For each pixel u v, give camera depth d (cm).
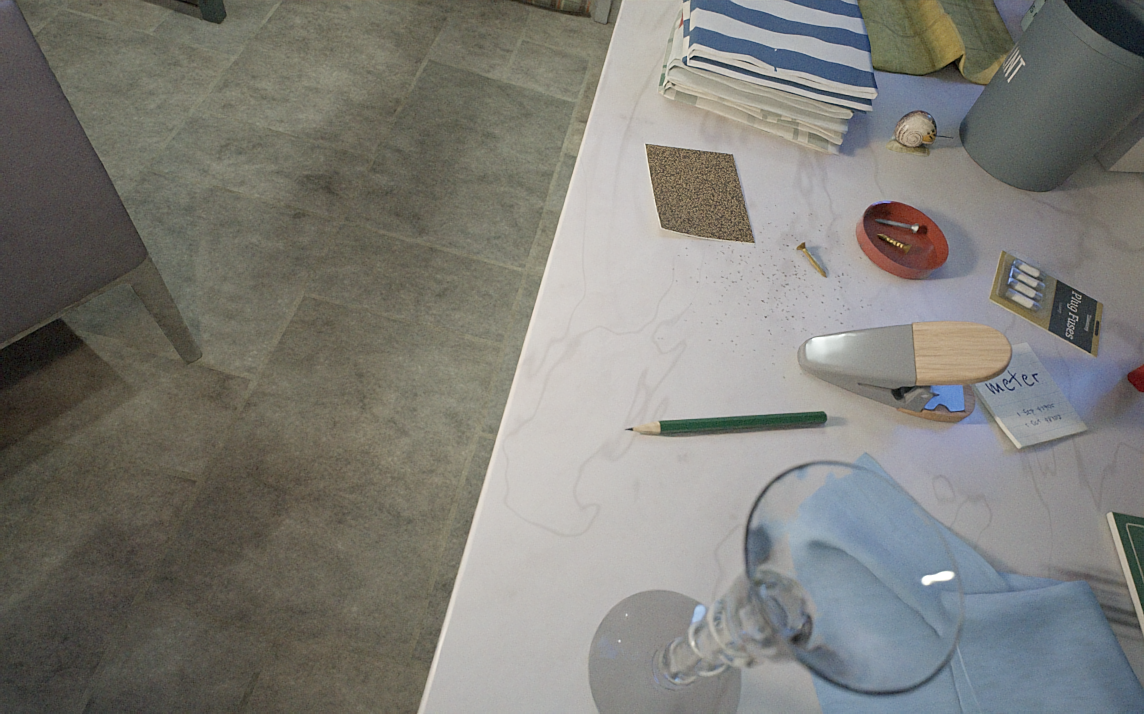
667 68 51.5
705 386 40.3
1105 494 42.2
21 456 117.5
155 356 131.7
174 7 183.0
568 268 42.8
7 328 95.5
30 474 116.4
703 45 50.8
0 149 80.4
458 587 31.7
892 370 39.6
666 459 37.3
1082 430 44.1
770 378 41.6
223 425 127.5
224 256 146.3
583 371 39.1
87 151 89.3
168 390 128.8
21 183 84.6
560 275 42.4
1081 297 51.4
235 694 106.1
